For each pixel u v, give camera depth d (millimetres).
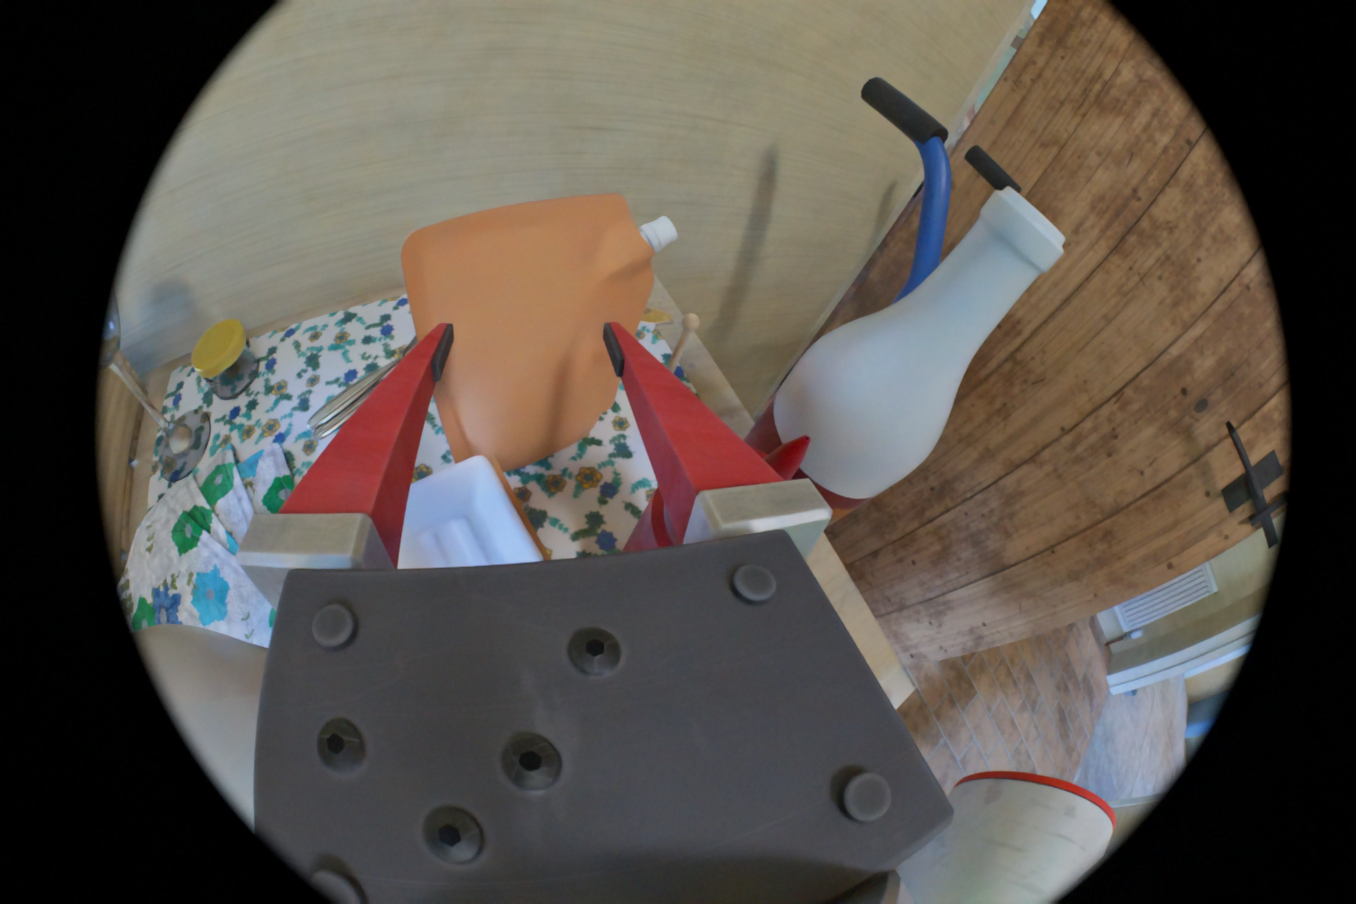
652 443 109
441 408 202
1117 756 954
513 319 185
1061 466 552
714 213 531
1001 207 106
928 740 907
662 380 122
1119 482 454
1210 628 757
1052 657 1202
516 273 168
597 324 226
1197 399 314
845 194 606
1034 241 101
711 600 52
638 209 469
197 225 164
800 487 86
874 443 166
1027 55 366
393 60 190
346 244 300
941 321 139
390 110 226
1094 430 488
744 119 412
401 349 311
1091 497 504
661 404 110
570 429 286
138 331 162
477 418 219
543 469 299
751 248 630
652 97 344
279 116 160
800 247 683
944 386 152
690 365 407
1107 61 252
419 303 144
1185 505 343
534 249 167
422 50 198
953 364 146
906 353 151
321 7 112
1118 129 301
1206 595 828
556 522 281
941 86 445
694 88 352
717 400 392
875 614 1015
